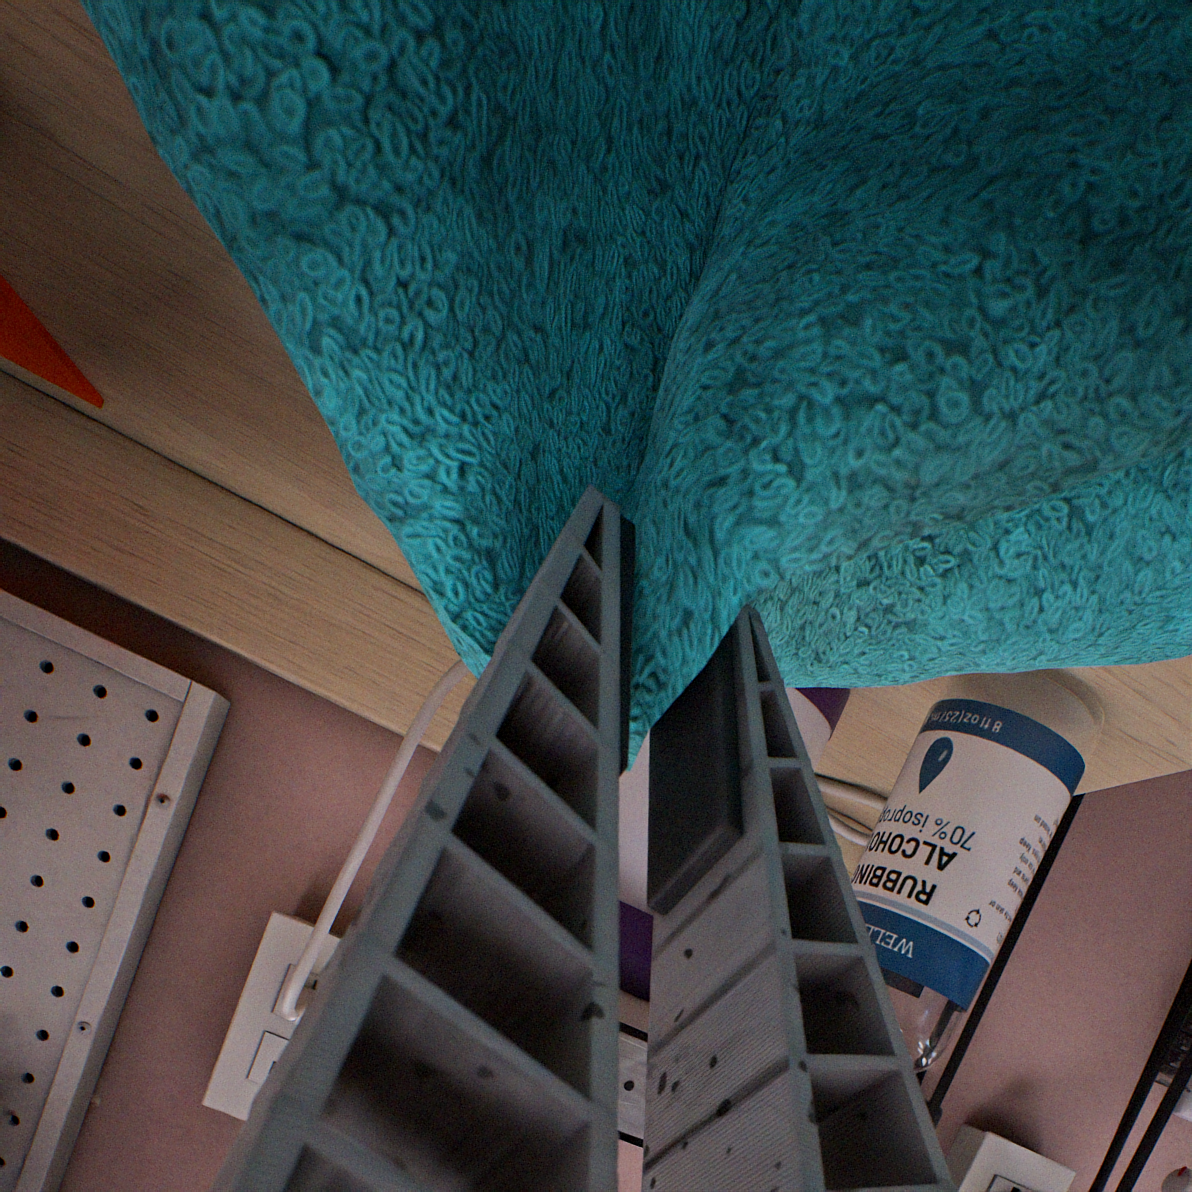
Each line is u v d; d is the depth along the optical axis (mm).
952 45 75
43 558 490
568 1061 52
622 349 92
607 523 81
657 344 95
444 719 534
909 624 113
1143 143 66
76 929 520
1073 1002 652
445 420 78
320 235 70
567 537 75
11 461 477
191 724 504
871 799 501
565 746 65
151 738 506
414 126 68
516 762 57
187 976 559
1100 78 68
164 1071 569
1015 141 69
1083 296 66
